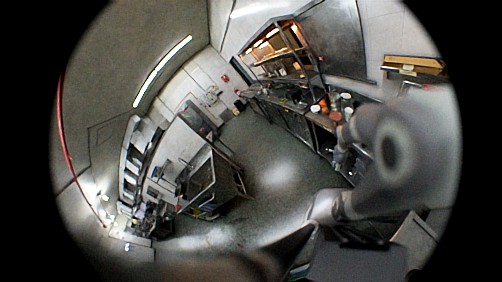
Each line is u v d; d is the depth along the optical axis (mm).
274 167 1860
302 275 341
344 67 476
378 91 320
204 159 1624
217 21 899
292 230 1027
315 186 1248
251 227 1354
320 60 652
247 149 2581
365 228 430
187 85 2994
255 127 2957
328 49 455
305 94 1145
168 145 1320
